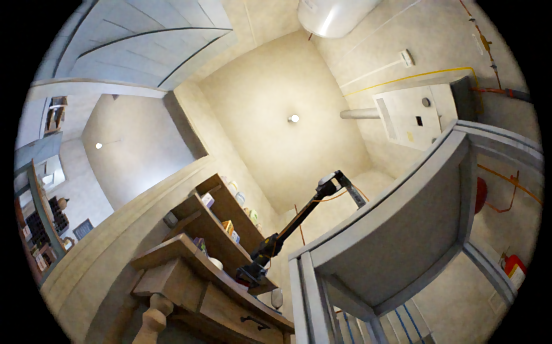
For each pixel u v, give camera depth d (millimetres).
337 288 236
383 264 272
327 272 213
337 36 942
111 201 2775
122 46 379
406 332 481
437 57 494
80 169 2042
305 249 249
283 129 2433
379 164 2335
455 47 300
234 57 1984
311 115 2369
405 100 790
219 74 2109
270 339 408
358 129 2443
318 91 2246
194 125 1496
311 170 2654
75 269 153
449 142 173
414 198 178
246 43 1735
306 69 2127
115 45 329
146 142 2387
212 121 2096
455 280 534
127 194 2718
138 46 488
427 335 349
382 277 290
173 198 853
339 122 2406
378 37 868
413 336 440
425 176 181
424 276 303
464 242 245
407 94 739
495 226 382
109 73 467
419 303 630
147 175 2595
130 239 465
